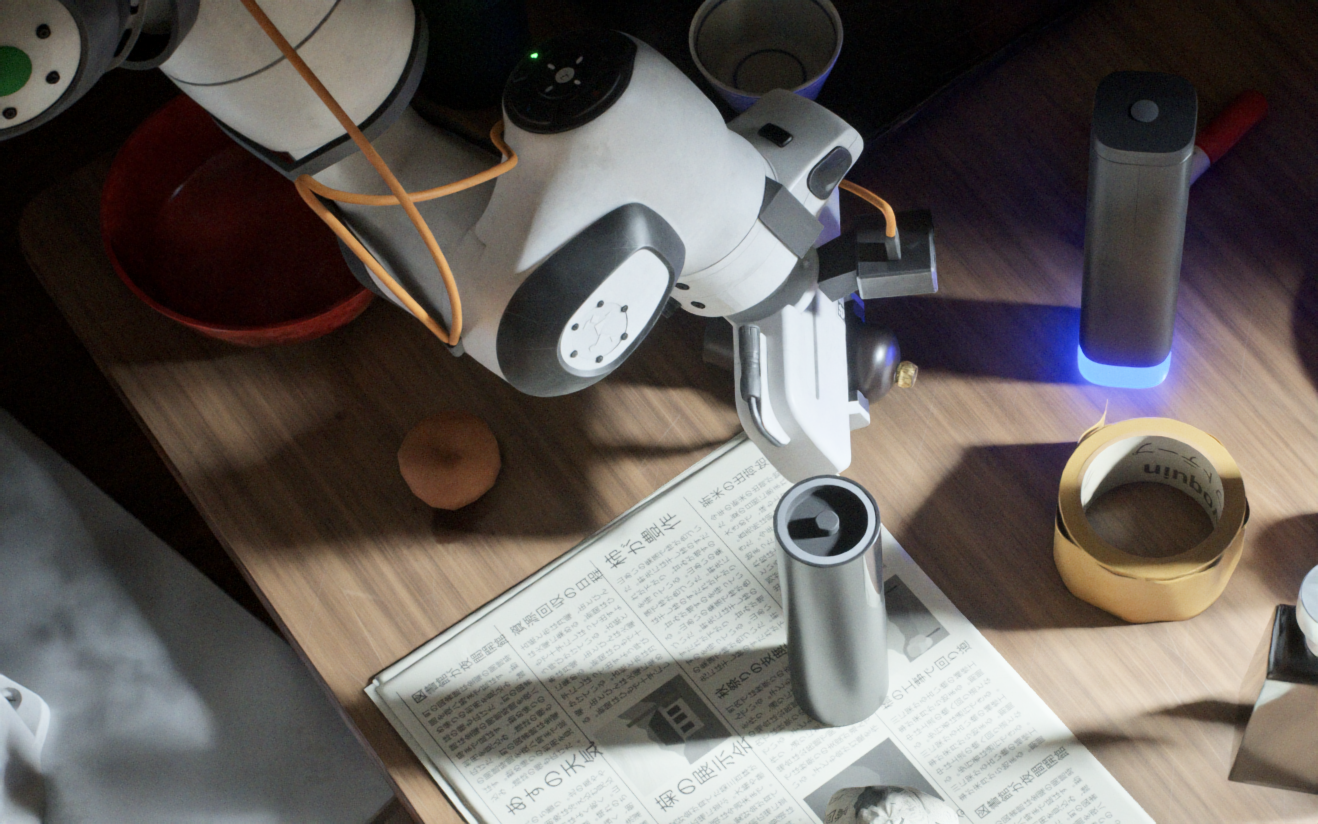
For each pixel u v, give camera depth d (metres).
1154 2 1.878
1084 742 1.629
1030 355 1.752
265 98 1.306
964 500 1.706
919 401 1.739
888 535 1.693
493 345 1.488
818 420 1.612
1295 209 1.798
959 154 1.825
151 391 1.759
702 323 1.770
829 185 1.593
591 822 1.612
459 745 1.637
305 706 1.690
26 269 2.677
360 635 1.675
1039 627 1.664
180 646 1.711
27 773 1.653
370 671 1.663
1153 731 1.631
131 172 1.773
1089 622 1.665
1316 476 1.706
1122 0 1.880
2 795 1.622
